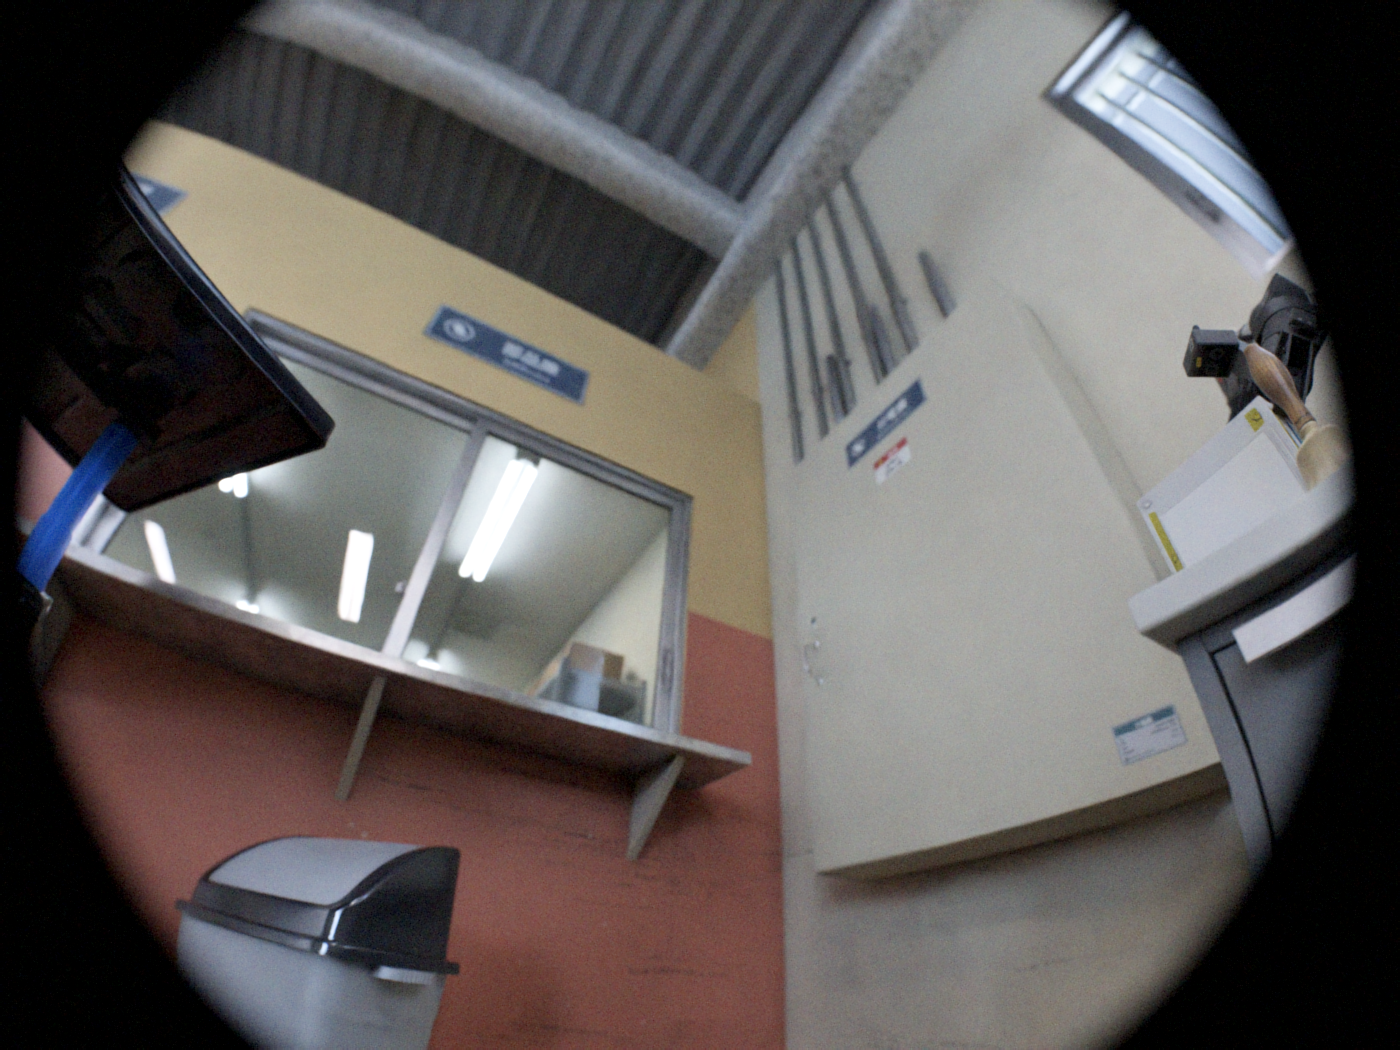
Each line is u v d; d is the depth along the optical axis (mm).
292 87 3452
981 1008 946
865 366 2110
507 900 1198
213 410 704
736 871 1496
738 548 2184
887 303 2121
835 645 1453
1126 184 1283
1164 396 1061
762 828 1604
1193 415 995
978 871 1073
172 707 1057
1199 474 462
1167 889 768
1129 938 785
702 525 2152
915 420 1482
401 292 2011
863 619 1396
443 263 2209
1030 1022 857
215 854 969
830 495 1709
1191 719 710
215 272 1645
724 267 3373
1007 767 937
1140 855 829
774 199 3038
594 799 1418
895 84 2560
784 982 1387
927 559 1279
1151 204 1201
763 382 2903
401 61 2850
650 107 3561
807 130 3328
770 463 2517
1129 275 1213
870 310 2070
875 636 1339
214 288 579
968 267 1760
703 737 1670
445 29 3240
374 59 2831
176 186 1726
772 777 1713
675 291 4549
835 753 1317
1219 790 760
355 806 1149
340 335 1775
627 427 2235
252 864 755
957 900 1086
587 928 1245
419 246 2192
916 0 2274
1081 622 912
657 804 1360
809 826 1539
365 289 1931
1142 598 369
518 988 1112
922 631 1219
